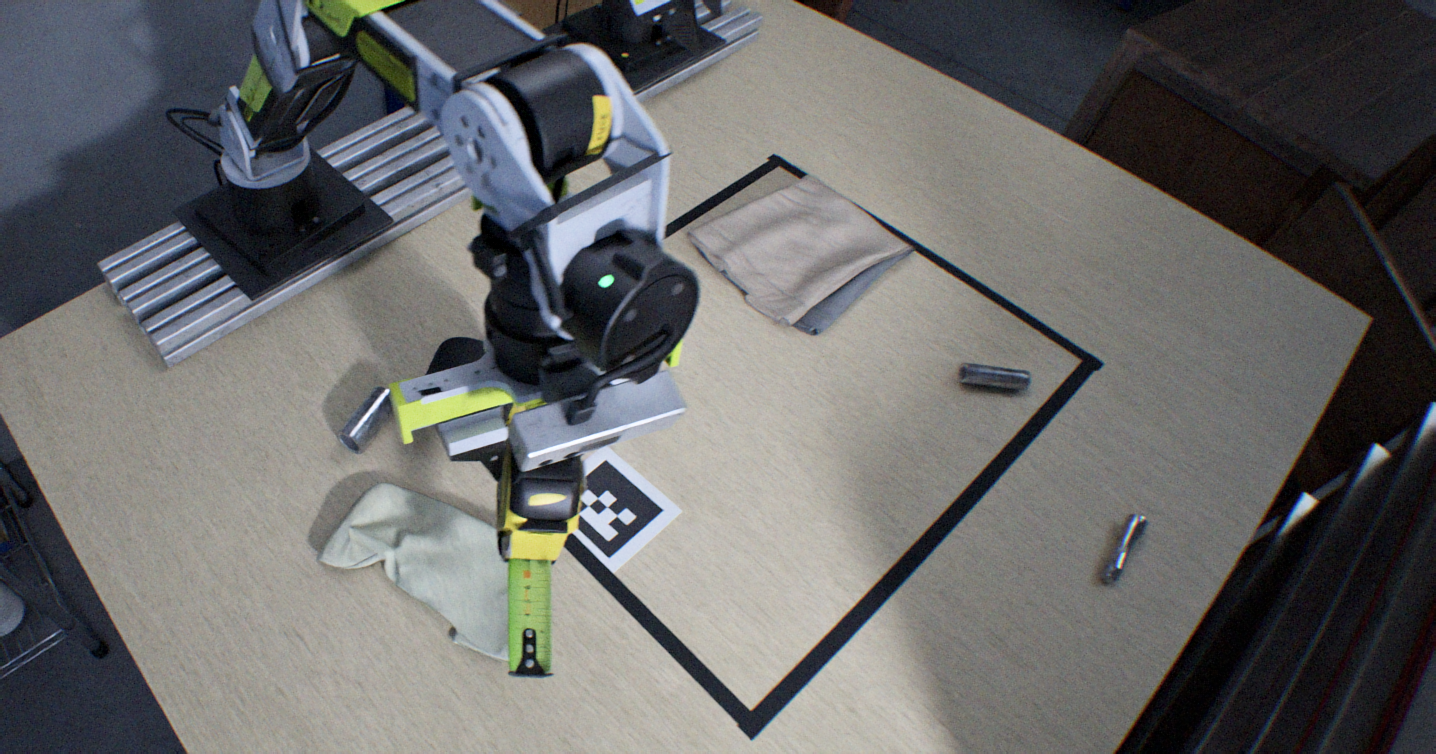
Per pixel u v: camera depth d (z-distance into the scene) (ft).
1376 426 3.145
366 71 5.260
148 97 4.437
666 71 3.397
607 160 1.290
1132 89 4.297
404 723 2.039
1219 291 2.766
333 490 2.445
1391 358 3.105
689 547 2.285
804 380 2.607
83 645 4.849
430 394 1.532
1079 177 3.151
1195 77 3.954
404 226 3.054
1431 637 1.692
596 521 2.346
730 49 3.689
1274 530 2.960
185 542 2.363
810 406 2.547
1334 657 1.995
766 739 1.973
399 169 3.113
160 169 4.791
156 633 2.203
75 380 2.739
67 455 2.560
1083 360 2.606
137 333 2.852
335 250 2.832
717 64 3.679
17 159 4.196
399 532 2.311
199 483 2.479
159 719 4.799
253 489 2.458
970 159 3.231
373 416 2.482
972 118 3.393
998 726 1.954
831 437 2.476
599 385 1.203
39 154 4.255
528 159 1.149
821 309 2.727
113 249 4.953
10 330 4.860
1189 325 2.678
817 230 2.891
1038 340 2.664
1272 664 2.262
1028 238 2.952
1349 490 2.589
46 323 2.902
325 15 1.436
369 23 1.309
